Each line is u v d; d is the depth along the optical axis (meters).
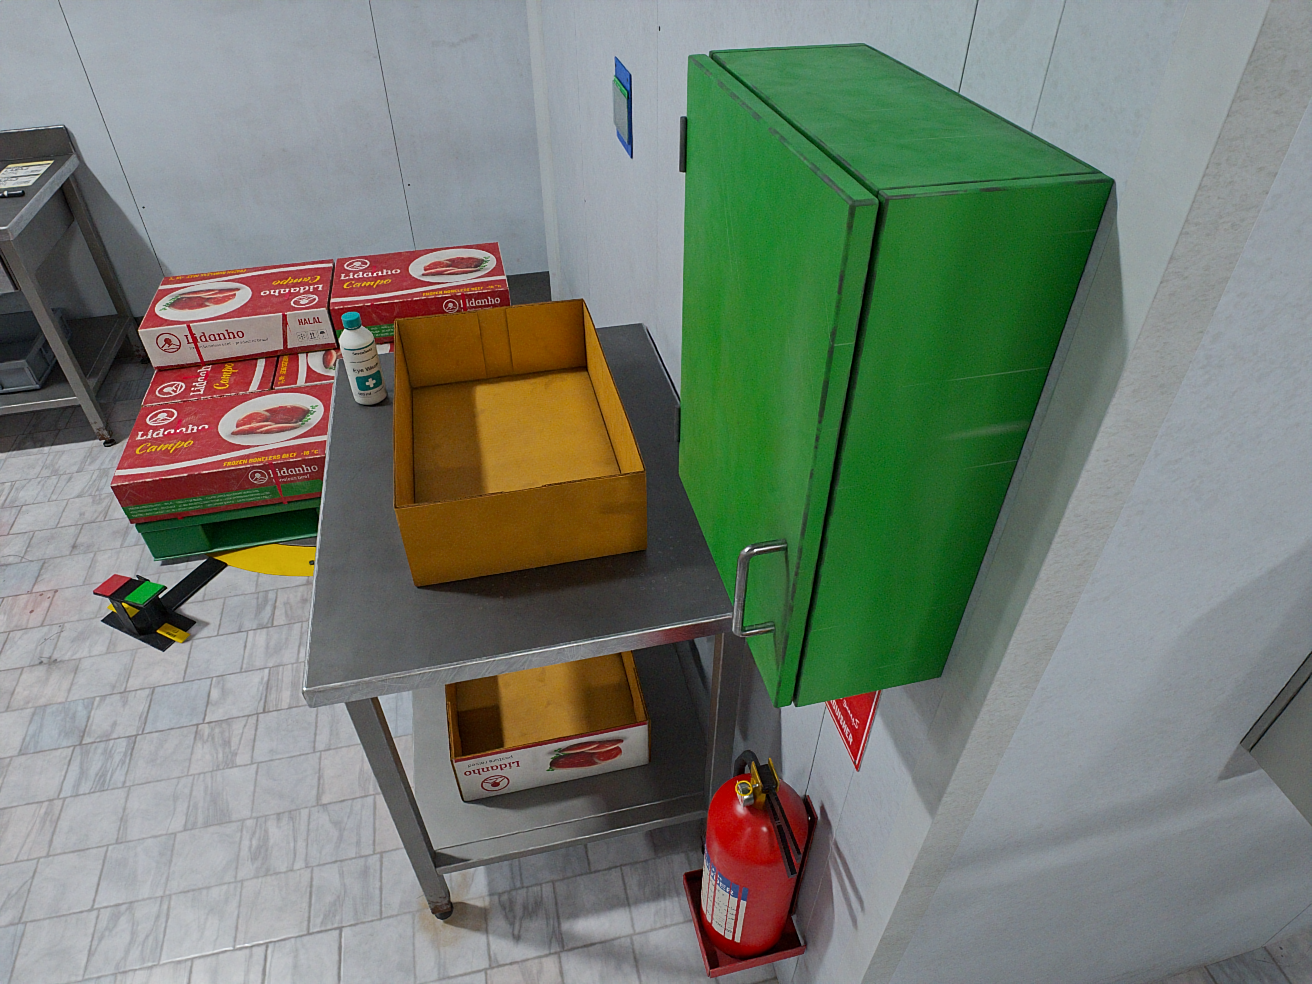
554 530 1.303
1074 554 0.616
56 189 2.765
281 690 2.186
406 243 3.459
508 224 3.509
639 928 1.728
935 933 1.098
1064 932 1.243
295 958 1.676
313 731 2.091
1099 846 1.037
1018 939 1.208
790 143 0.540
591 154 2.382
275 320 2.751
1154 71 0.449
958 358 0.550
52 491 2.809
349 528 1.418
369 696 1.196
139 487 2.340
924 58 0.669
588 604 1.287
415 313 2.852
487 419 1.655
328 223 3.333
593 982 1.647
